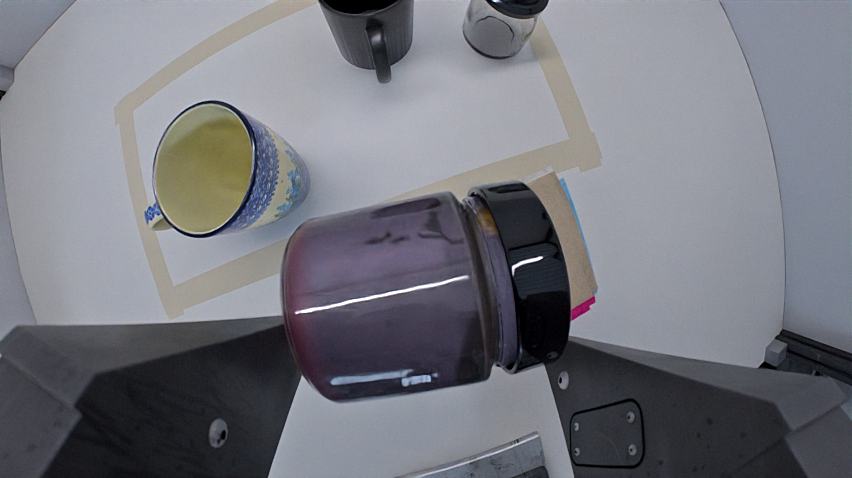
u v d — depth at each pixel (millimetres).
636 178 316
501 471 333
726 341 349
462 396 330
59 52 253
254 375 63
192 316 309
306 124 296
